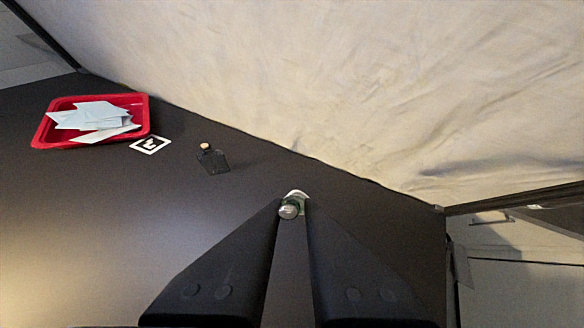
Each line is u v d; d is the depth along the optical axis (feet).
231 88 1.906
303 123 1.886
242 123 2.429
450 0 0.791
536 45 0.792
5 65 3.422
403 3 0.862
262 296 0.183
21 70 3.608
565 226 2.082
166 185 1.878
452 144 1.388
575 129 0.989
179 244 1.540
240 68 1.615
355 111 1.502
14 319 1.144
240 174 2.089
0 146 1.917
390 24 0.946
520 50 0.824
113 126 2.097
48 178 1.761
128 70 2.451
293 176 2.172
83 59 2.787
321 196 2.040
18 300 1.200
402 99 1.240
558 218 2.147
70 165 1.881
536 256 2.857
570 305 2.347
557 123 0.996
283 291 1.423
